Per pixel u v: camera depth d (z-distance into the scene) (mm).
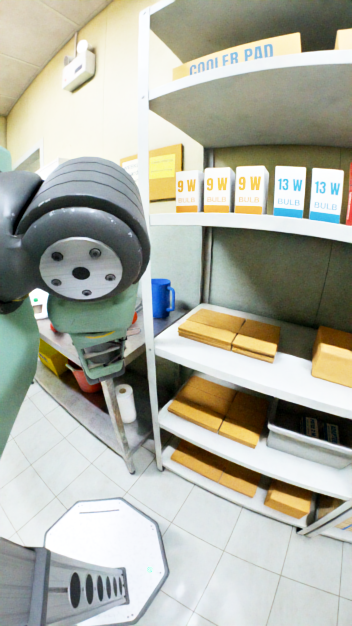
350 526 497
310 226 322
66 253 114
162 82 683
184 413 843
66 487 895
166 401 1286
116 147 959
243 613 368
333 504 565
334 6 156
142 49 311
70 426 1303
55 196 96
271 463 621
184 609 402
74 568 206
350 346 471
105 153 1011
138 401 1282
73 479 948
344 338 511
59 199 96
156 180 905
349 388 439
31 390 1586
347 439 593
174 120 487
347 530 514
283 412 834
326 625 258
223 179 430
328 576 416
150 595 362
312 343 658
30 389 1596
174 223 475
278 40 221
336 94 243
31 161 1588
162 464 999
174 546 658
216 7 228
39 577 128
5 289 119
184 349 652
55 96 1033
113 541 530
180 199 502
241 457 661
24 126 1356
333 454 522
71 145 1126
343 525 518
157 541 542
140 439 1020
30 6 440
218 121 480
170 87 336
